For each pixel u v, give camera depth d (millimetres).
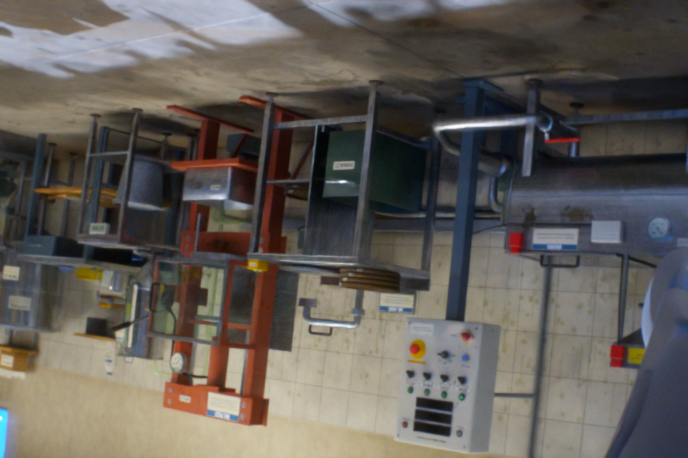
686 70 3505
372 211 4715
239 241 4920
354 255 4108
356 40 3640
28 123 6011
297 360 5456
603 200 3593
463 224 3983
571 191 3692
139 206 5670
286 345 5004
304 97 4628
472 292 4780
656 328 149
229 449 5703
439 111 4561
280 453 5434
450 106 4497
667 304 145
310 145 5080
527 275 4594
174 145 6286
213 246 5042
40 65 4481
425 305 4950
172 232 6266
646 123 4309
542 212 3757
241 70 4246
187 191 4988
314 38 3669
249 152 5692
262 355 4788
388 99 4494
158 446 6121
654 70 3561
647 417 89
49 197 6243
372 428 5042
